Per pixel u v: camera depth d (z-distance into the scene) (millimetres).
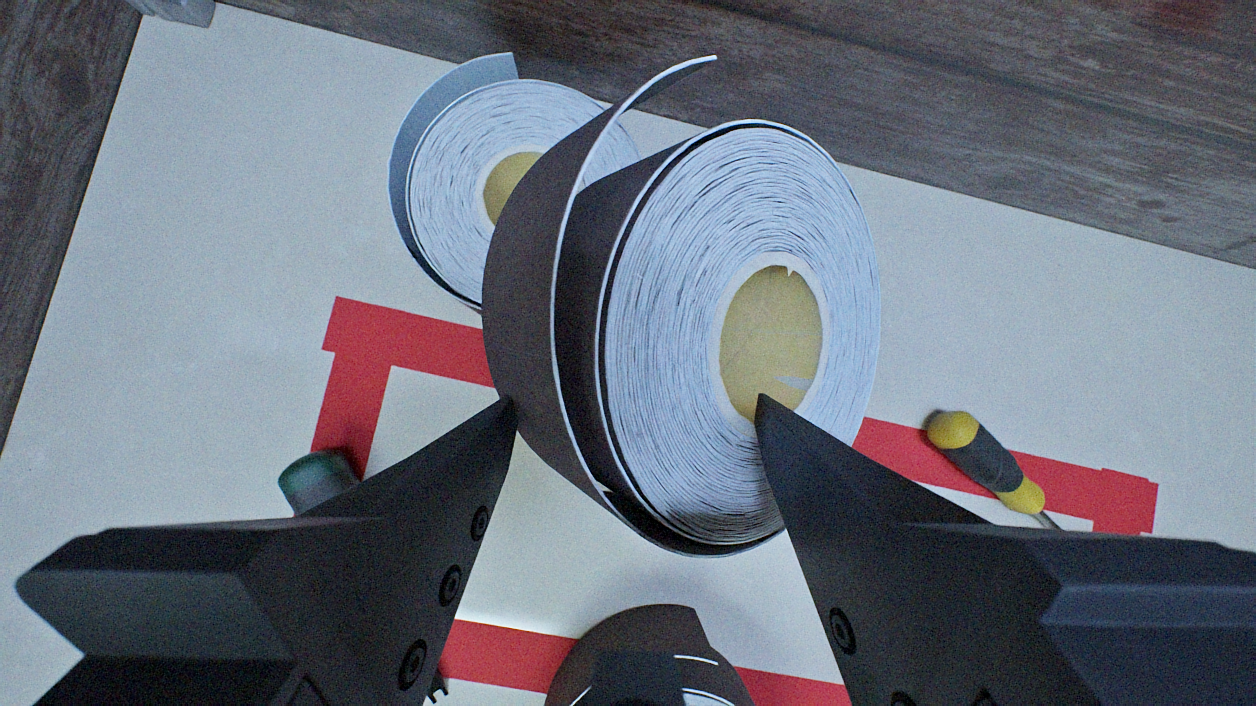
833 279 142
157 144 259
